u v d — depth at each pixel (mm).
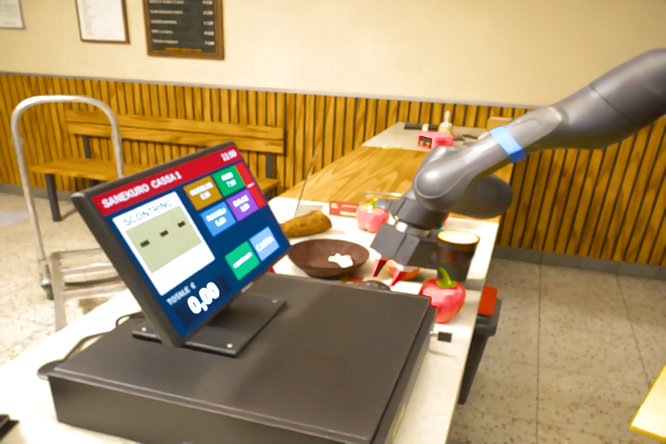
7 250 3403
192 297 732
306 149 3580
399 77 3232
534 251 3432
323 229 1500
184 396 707
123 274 661
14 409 803
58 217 3891
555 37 2919
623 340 2624
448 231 1225
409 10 3066
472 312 1120
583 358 2469
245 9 3322
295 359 792
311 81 3390
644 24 2784
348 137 3466
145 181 726
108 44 3677
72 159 3969
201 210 806
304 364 781
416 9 3054
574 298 3022
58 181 4279
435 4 3017
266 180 3597
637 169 3078
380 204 1085
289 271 1278
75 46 3754
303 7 3221
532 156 3198
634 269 3303
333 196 1846
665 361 2466
